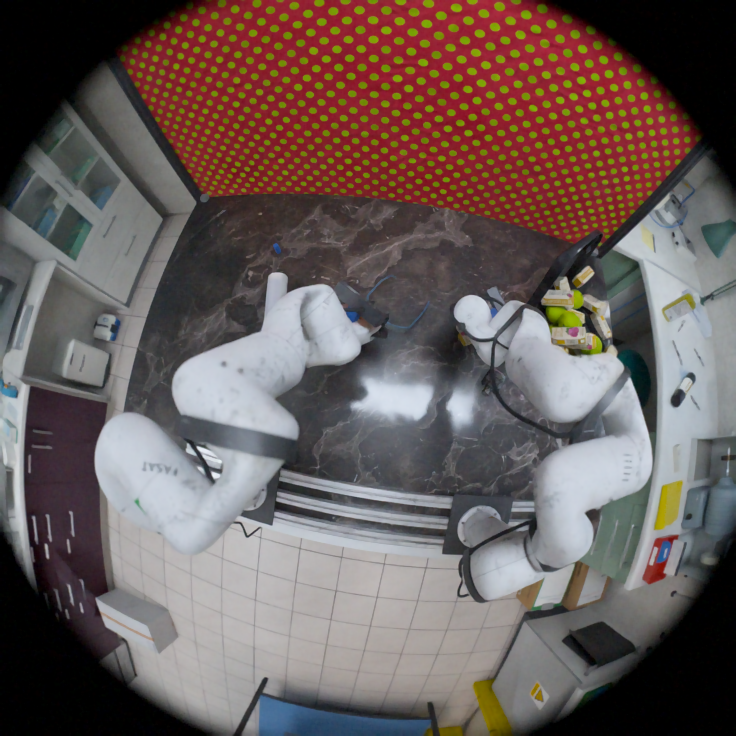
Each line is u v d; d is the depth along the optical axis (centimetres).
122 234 153.4
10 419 75.6
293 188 97.0
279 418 26.3
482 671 118.2
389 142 72.0
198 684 109.8
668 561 53.9
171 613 130.4
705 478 62.9
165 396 83.0
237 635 129.5
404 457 78.1
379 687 118.1
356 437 79.6
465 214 96.0
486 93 48.3
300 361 36.4
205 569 142.2
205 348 86.3
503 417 79.8
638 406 26.2
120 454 21.4
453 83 48.0
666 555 54.0
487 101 50.6
